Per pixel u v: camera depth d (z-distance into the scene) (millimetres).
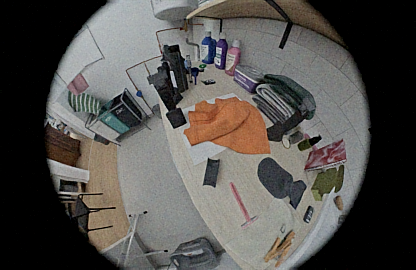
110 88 622
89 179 622
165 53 209
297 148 224
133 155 1031
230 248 88
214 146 232
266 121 284
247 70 310
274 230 99
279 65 250
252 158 214
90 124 499
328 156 106
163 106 312
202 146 232
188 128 247
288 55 186
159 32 490
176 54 210
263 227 111
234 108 235
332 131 131
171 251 387
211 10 172
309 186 145
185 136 246
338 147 80
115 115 735
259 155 218
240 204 151
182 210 728
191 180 186
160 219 630
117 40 302
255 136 240
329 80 91
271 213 129
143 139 1181
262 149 223
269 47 233
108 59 378
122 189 738
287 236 75
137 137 1194
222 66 490
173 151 222
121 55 452
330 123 135
